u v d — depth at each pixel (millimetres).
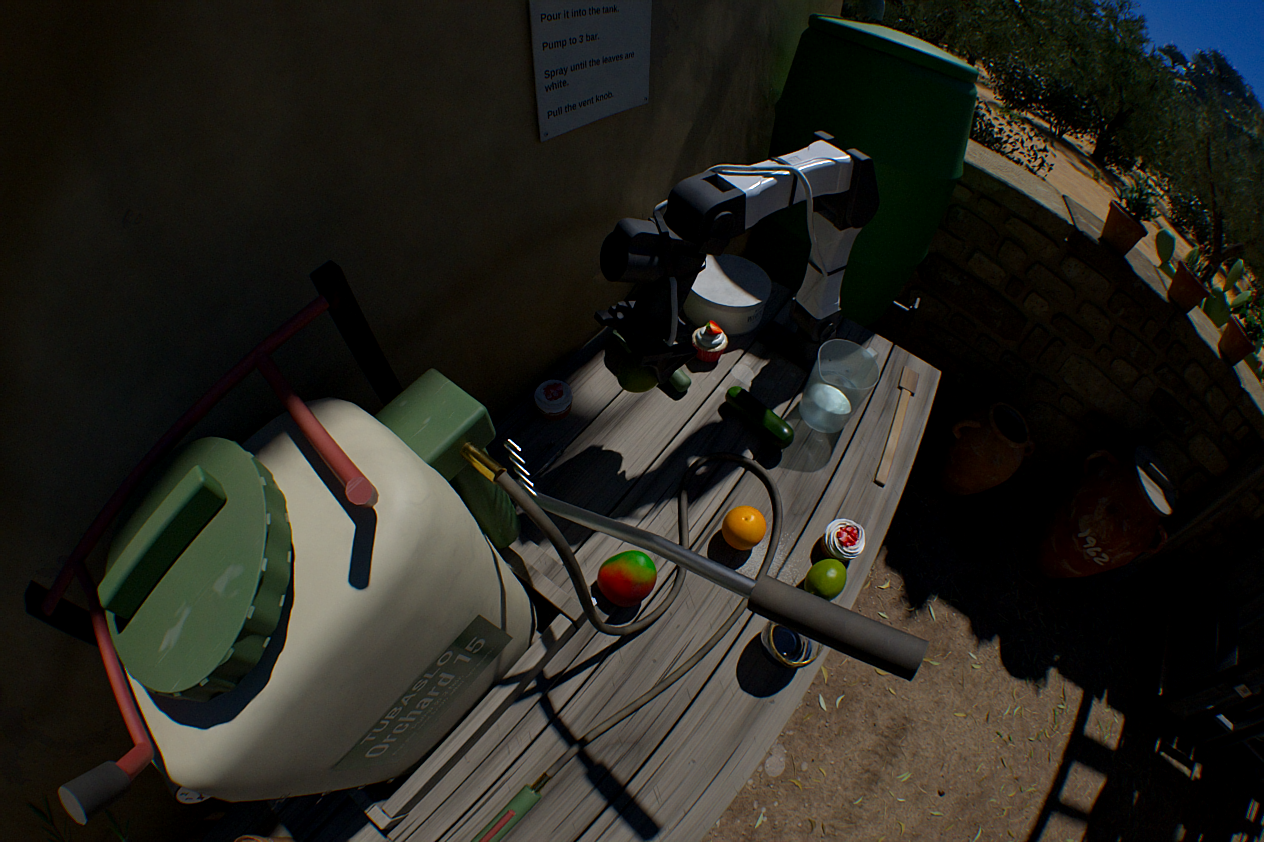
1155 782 590
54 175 105
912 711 1083
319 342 435
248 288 330
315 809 396
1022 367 1257
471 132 448
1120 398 1006
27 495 155
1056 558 1173
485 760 482
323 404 302
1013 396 1367
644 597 580
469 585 329
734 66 778
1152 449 968
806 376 870
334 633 215
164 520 164
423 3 294
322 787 260
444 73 370
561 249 707
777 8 752
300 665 199
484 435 381
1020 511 1469
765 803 962
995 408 1270
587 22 447
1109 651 1057
